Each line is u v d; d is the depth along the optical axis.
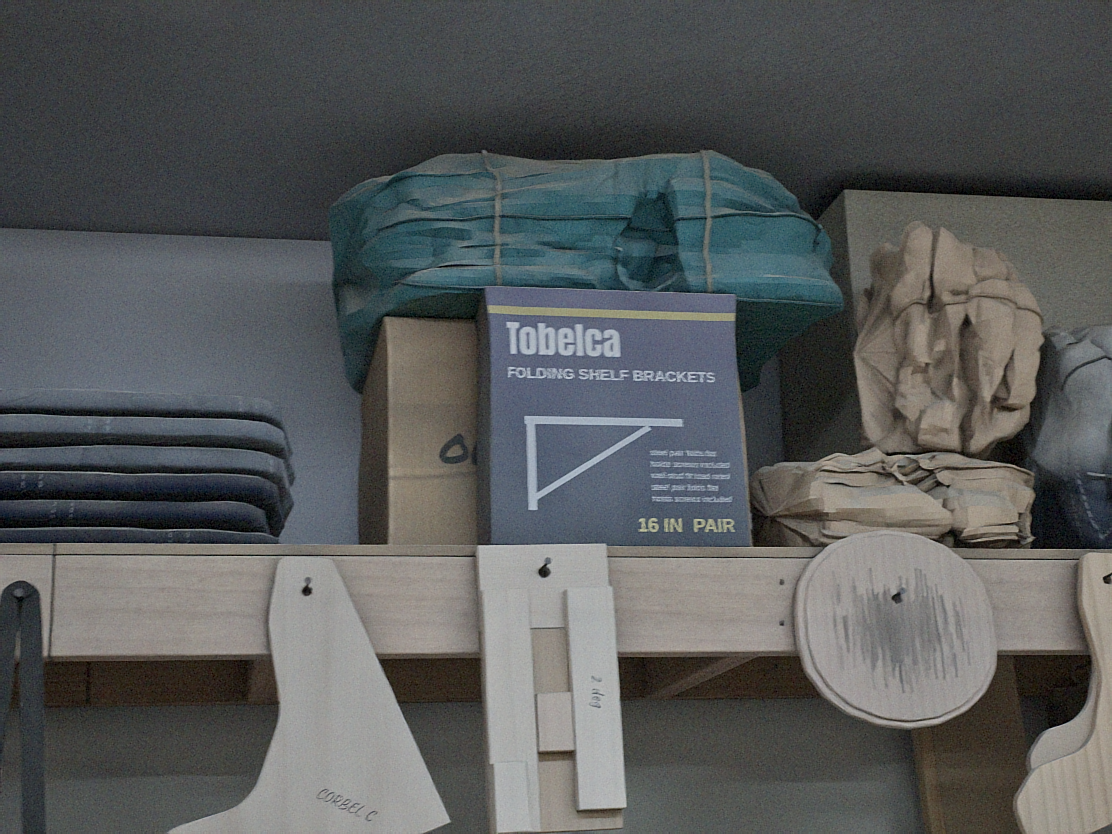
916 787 2.521
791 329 2.150
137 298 2.494
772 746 2.496
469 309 2.040
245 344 2.506
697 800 2.455
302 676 1.776
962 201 2.407
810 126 2.239
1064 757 1.888
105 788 2.310
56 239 2.494
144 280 2.503
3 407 1.851
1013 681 2.523
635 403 1.954
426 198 2.029
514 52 2.017
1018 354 2.064
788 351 2.596
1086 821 1.870
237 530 1.900
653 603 1.885
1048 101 2.191
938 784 2.452
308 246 2.563
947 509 2.000
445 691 2.389
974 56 2.065
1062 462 2.090
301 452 2.480
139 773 2.323
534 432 1.922
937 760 2.466
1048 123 2.255
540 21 1.947
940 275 2.068
